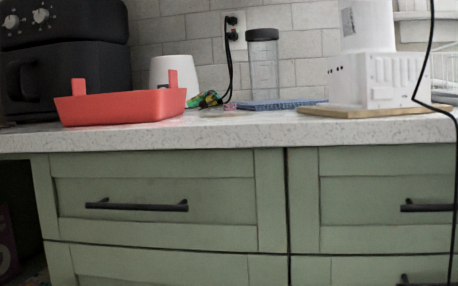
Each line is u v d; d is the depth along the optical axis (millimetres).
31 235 1141
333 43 1071
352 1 539
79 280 661
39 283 949
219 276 586
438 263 506
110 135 564
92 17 857
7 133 632
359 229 526
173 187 589
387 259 522
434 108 458
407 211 471
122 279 629
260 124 511
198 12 1147
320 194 539
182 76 969
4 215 961
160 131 545
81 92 735
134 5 1190
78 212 638
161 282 611
